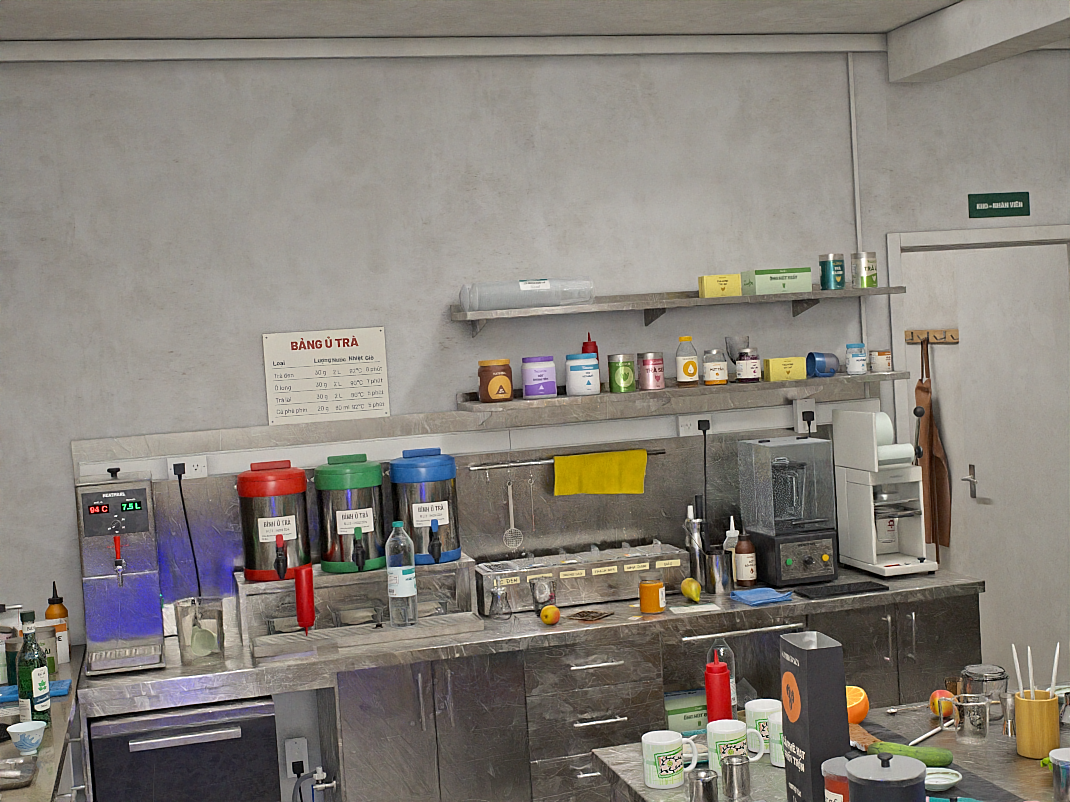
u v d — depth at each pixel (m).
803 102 5.147
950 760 2.885
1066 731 3.085
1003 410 6.114
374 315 4.767
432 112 4.795
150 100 4.557
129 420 4.573
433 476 4.506
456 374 4.847
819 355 5.019
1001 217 5.374
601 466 4.927
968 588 4.663
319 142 4.701
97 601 4.218
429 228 4.806
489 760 4.300
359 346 4.750
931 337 6.920
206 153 4.607
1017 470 6.044
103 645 4.227
